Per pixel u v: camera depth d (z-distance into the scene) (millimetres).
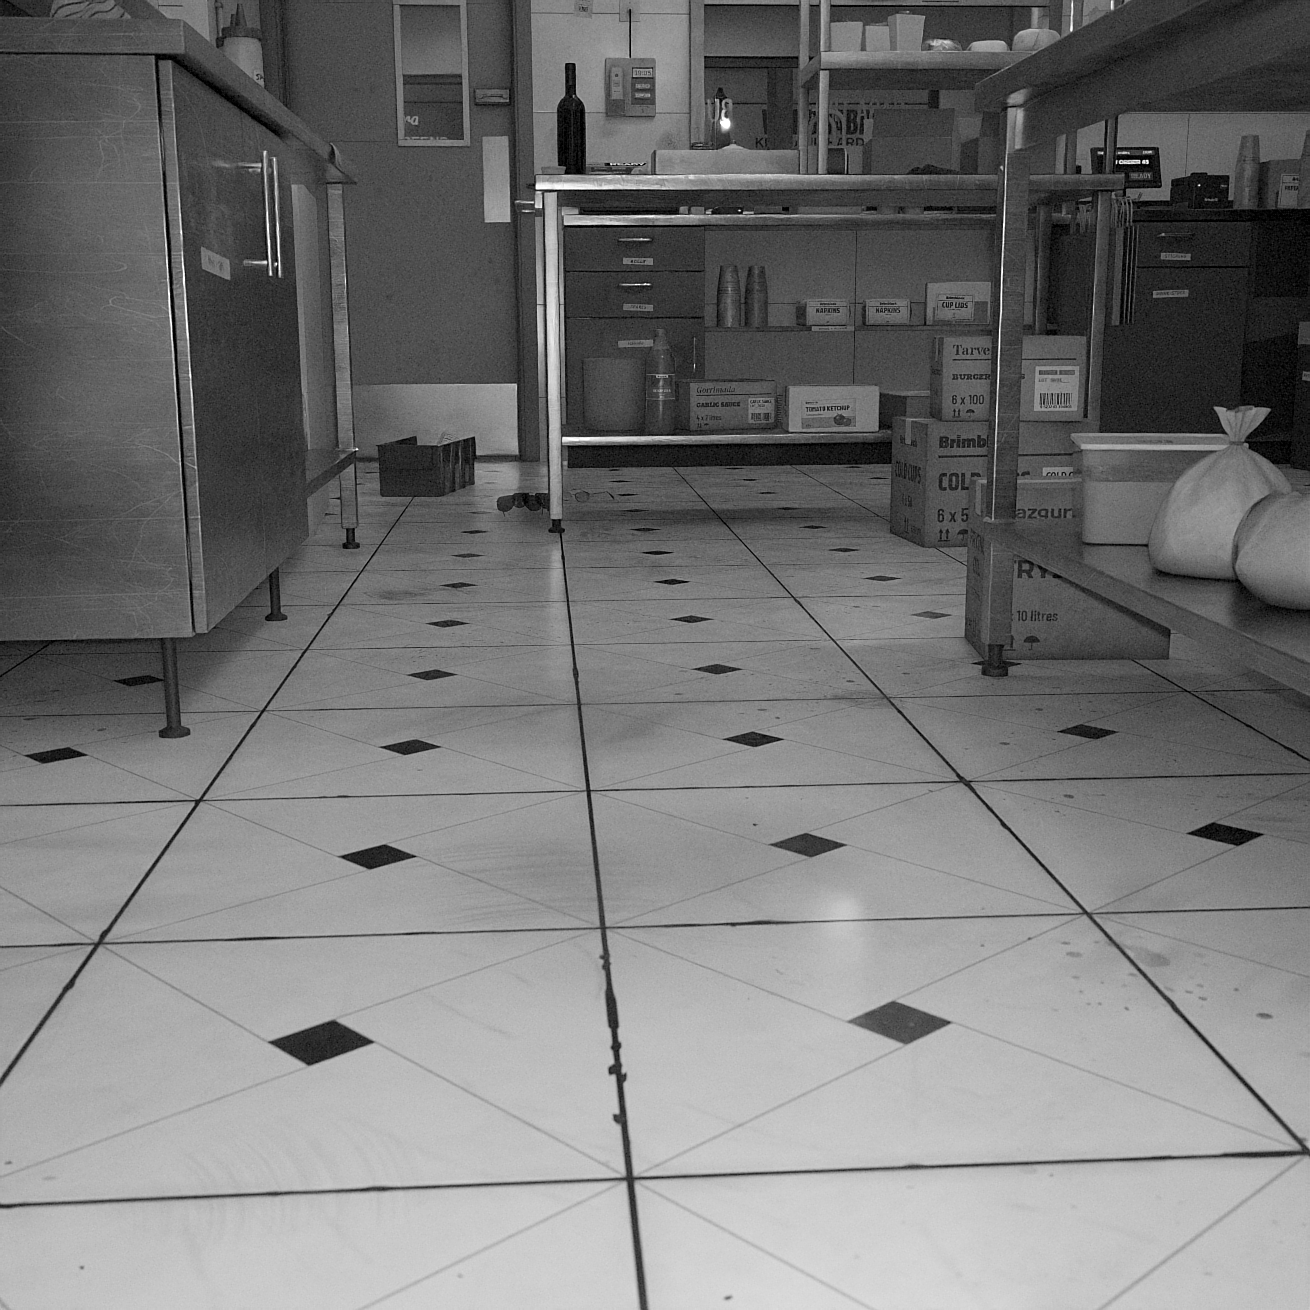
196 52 2065
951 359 3949
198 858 1708
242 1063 1235
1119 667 2616
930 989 1364
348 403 3961
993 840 1752
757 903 1566
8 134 2018
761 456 6270
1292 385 6096
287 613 3143
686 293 6070
